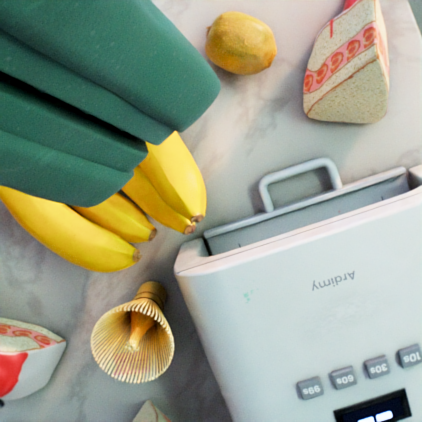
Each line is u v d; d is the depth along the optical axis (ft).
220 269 1.429
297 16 1.636
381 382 1.479
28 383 1.765
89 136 0.205
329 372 1.476
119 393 1.903
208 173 1.739
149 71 0.195
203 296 1.462
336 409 1.499
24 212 1.589
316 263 1.416
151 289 1.744
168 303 1.829
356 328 1.449
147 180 1.568
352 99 1.523
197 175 1.459
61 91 0.173
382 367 1.451
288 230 1.738
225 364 1.505
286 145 1.715
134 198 1.595
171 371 1.878
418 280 1.417
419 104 1.675
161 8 1.644
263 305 1.443
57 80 0.167
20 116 0.169
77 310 1.845
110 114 0.202
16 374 1.685
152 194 1.554
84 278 1.821
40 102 0.178
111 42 0.167
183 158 1.474
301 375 1.480
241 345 1.470
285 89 1.681
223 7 1.638
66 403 1.920
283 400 1.497
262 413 1.512
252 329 1.458
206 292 1.454
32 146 0.184
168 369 1.877
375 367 1.452
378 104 1.541
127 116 0.211
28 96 0.172
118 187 0.250
